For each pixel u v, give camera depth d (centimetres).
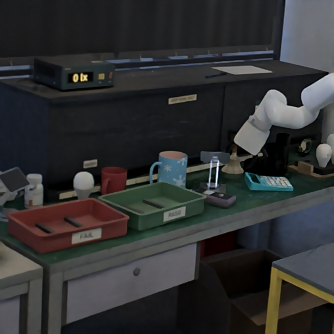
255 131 283.2
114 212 233.2
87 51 285.1
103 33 288.7
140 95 269.6
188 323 329.7
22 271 200.2
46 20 269.3
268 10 353.2
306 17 360.9
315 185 295.4
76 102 250.3
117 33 292.8
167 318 343.8
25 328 205.0
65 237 214.9
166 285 241.1
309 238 373.3
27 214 226.1
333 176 309.1
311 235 372.4
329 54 354.9
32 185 241.3
